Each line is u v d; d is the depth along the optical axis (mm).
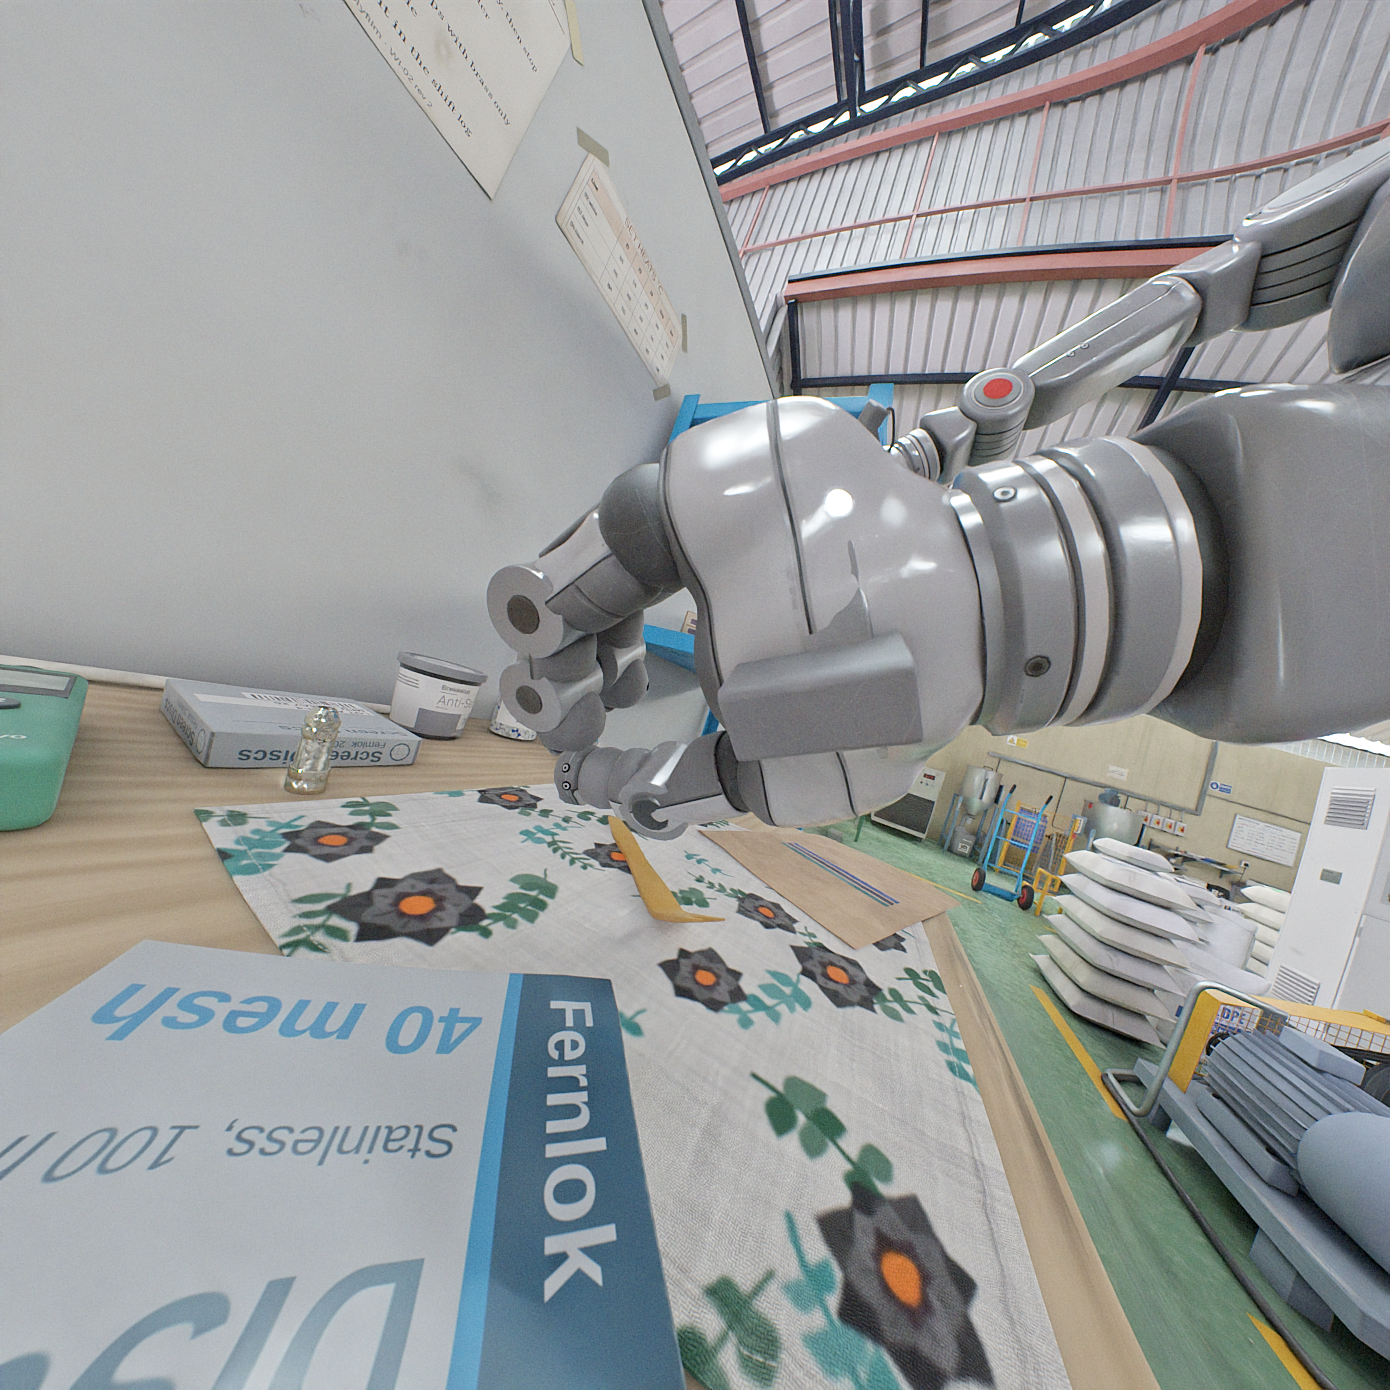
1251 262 265
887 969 223
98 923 95
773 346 3726
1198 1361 577
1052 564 55
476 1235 54
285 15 233
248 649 339
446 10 296
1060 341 331
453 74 317
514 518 548
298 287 291
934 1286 77
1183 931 1637
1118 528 52
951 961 258
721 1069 127
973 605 63
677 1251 74
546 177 428
